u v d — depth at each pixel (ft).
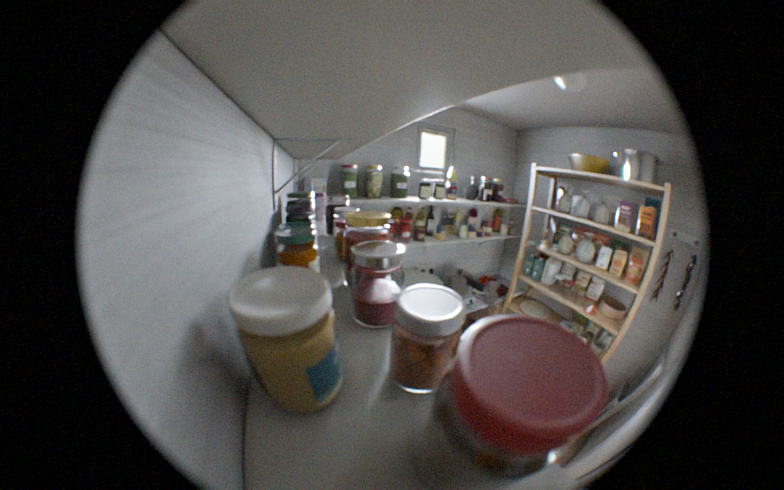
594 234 3.926
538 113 4.145
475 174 5.982
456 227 5.891
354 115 0.881
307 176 4.386
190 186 0.351
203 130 0.371
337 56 0.360
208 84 0.327
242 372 0.512
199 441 0.167
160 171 0.229
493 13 0.179
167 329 0.223
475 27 0.227
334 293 1.170
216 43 0.197
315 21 0.224
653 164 1.870
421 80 0.490
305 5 0.176
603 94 2.015
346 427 0.445
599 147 3.563
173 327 0.243
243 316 0.345
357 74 0.463
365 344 0.805
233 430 0.306
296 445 0.357
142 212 0.189
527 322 0.315
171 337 0.228
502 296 6.117
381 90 0.582
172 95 0.204
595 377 0.167
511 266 7.083
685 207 1.531
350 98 0.654
